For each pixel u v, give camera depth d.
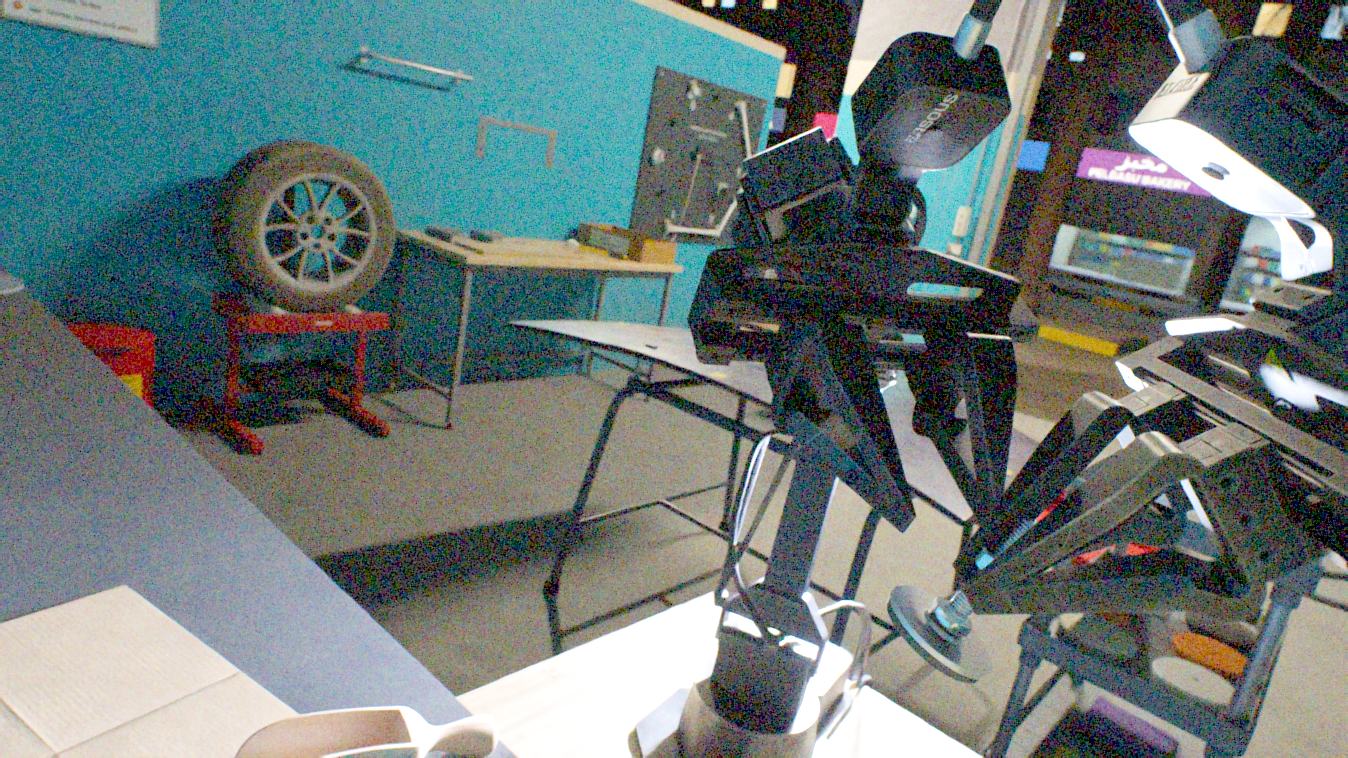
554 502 3.194
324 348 3.774
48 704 0.584
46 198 2.849
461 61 3.837
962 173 6.241
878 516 1.939
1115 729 2.077
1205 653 1.814
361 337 3.545
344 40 3.420
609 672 0.922
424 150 3.837
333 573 2.436
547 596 2.535
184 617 0.711
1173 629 1.955
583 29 4.288
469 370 4.425
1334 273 0.225
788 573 0.776
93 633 0.664
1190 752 2.079
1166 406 0.267
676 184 5.145
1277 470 0.217
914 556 3.341
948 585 3.141
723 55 5.125
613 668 0.930
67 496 0.863
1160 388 0.280
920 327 0.347
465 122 3.950
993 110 0.304
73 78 2.802
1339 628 3.448
